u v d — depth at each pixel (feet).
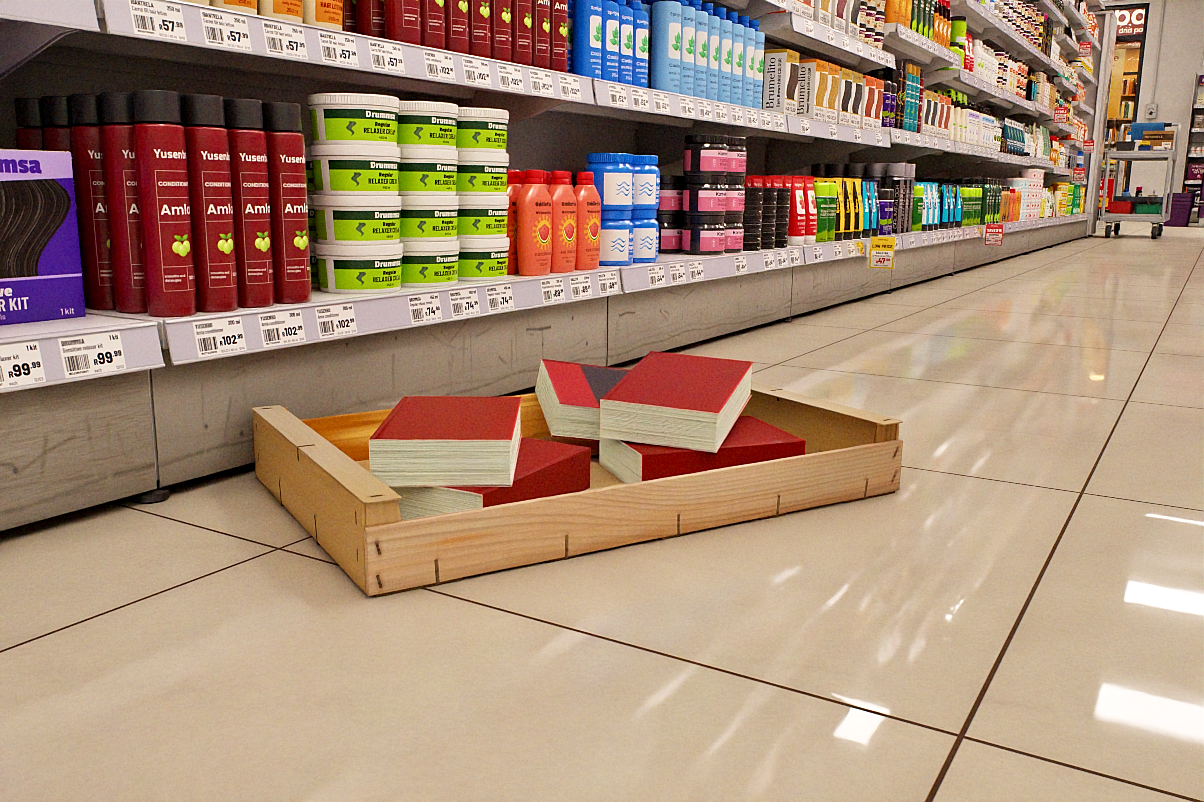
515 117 5.940
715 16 7.018
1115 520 3.353
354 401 4.182
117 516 3.282
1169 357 6.759
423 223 4.475
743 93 7.593
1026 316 8.951
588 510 2.950
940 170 16.015
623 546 3.057
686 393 3.671
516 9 5.144
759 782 1.843
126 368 3.170
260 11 3.874
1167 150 26.457
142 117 3.276
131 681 2.192
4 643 2.367
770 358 6.541
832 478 3.449
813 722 2.054
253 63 4.688
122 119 3.370
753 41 7.559
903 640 2.435
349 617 2.531
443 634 2.440
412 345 4.448
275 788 1.808
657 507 3.080
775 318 8.104
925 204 11.767
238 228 3.630
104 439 3.244
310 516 3.081
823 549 3.050
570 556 2.953
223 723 2.025
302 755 1.914
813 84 8.787
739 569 2.881
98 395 3.210
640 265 5.952
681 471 3.541
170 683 2.186
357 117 4.065
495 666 2.280
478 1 4.866
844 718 2.071
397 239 4.307
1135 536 3.197
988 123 15.005
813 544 3.093
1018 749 1.962
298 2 3.937
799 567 2.902
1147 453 4.230
